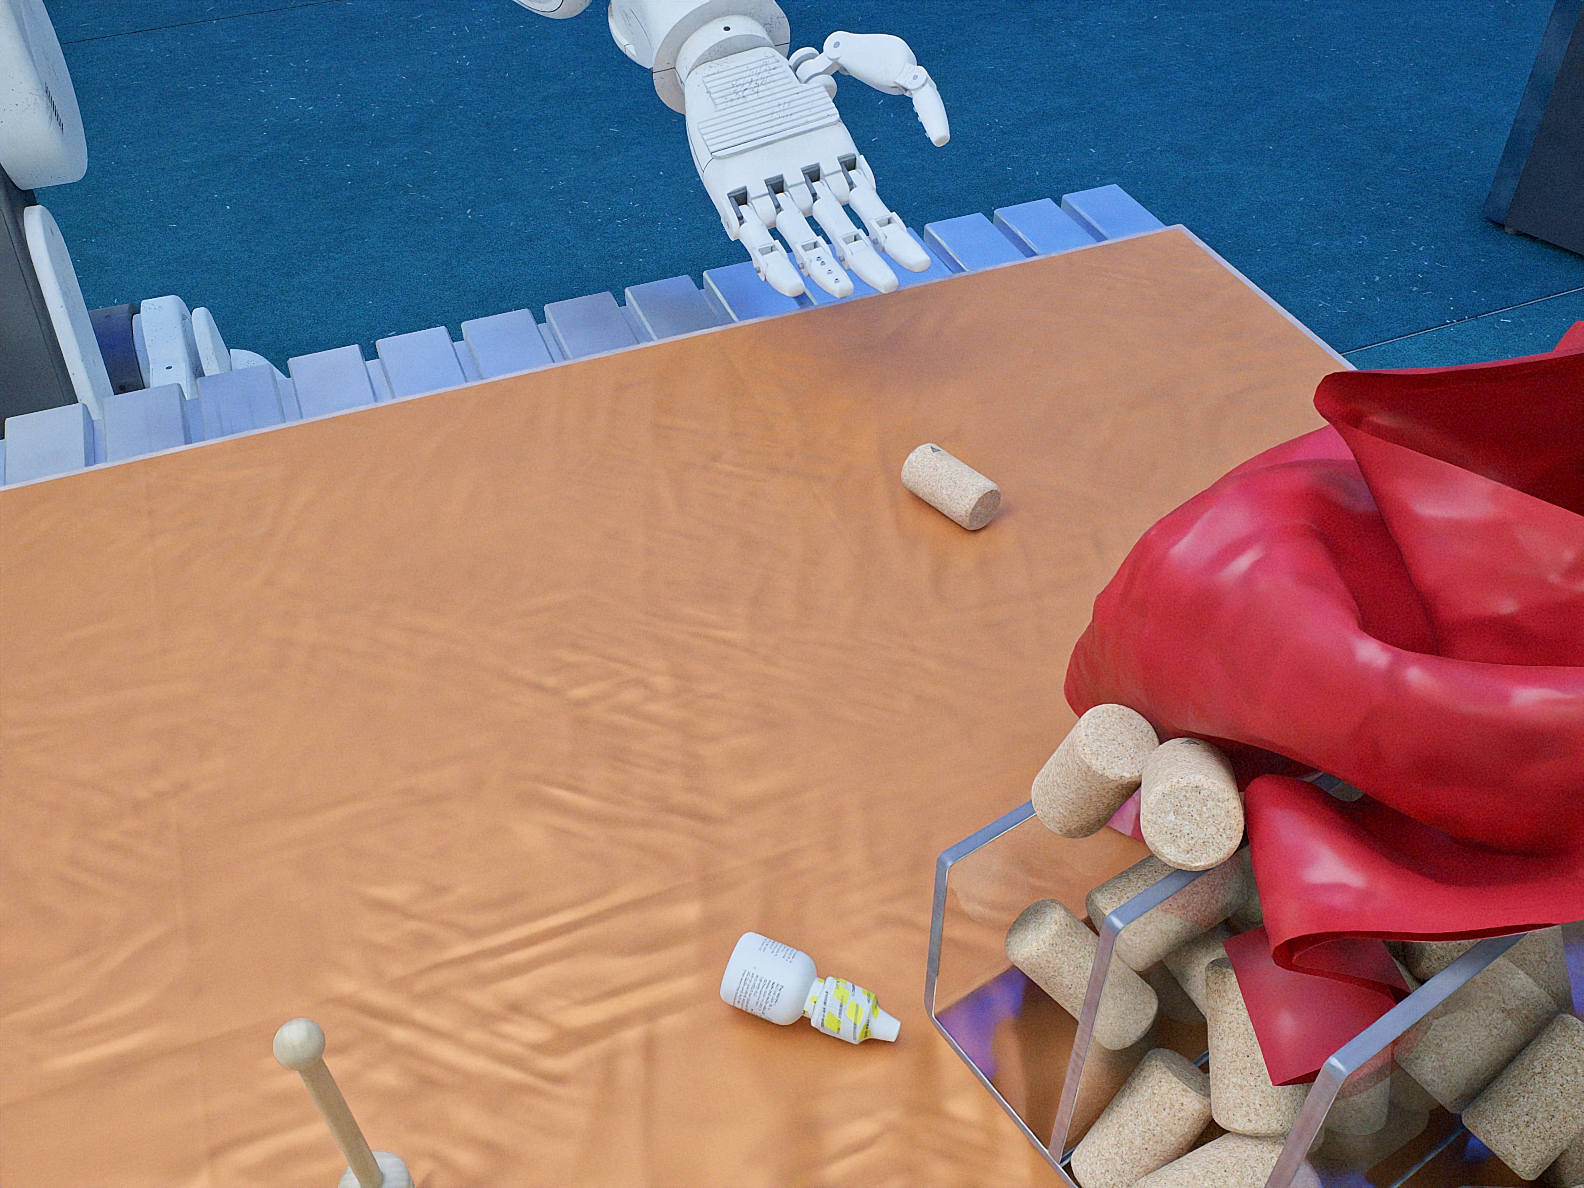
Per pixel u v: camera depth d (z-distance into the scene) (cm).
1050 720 56.7
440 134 270.5
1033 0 314.4
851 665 59.1
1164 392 72.9
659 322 78.7
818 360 75.6
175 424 72.4
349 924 50.3
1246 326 77.3
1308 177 252.4
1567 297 222.2
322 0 321.1
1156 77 284.0
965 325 77.8
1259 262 231.5
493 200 251.0
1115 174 254.4
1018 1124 44.2
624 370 75.2
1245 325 77.4
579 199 250.8
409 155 264.2
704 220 244.5
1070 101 276.6
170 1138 44.6
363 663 59.7
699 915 50.3
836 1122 44.6
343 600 62.5
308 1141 44.5
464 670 59.3
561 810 53.8
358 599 62.6
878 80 72.0
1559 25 215.1
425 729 56.9
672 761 55.5
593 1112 45.0
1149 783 35.6
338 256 237.6
